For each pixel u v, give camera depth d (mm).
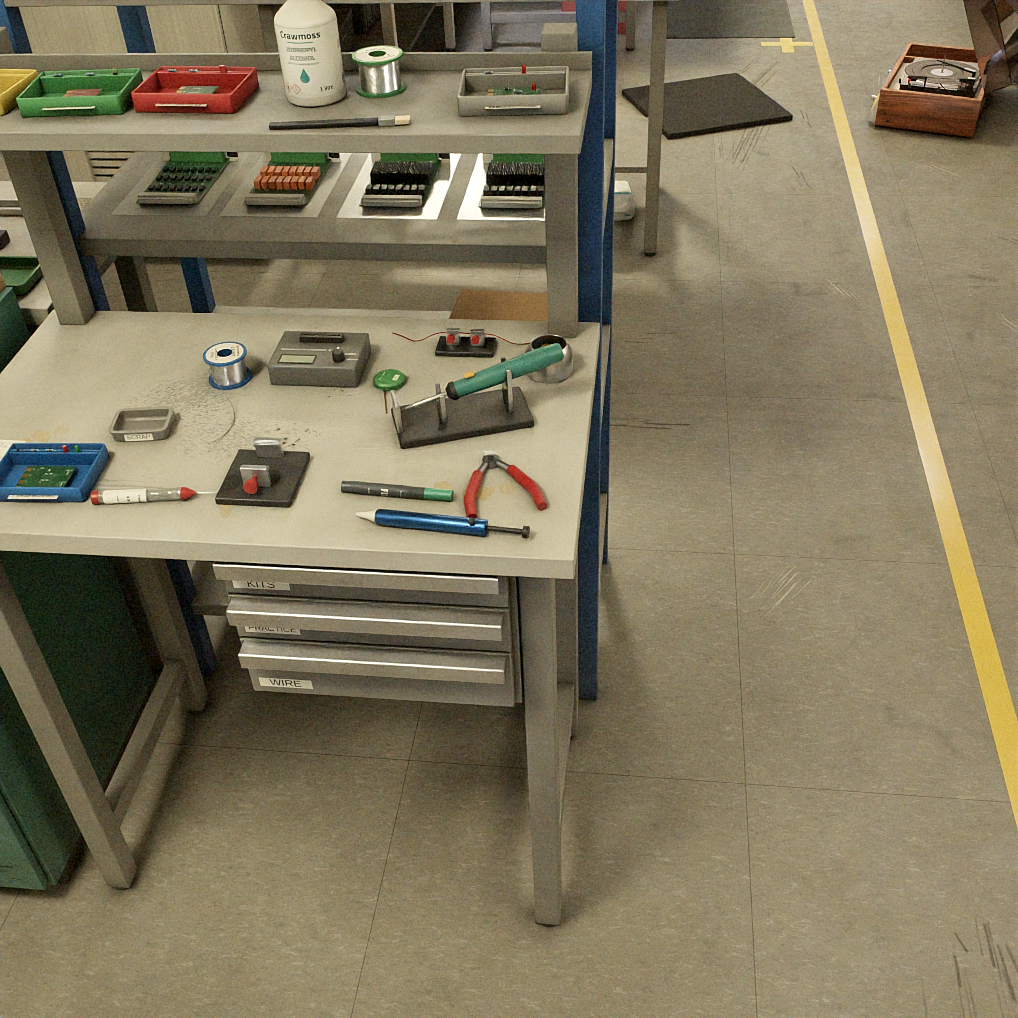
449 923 1839
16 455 1398
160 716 2006
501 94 1261
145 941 1838
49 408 1506
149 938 1842
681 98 4488
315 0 1235
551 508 1304
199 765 2105
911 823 1945
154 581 1967
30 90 1316
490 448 1396
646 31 5192
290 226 1665
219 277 3557
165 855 1960
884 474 2671
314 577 1306
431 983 1763
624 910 1844
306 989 1764
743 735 2104
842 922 1812
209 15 3093
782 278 3401
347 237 1630
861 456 2727
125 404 1505
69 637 1874
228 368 1507
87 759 1733
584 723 2142
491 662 1383
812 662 2234
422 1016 1724
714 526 2555
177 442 1434
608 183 1749
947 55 4471
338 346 1533
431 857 1934
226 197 1752
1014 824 1935
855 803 1981
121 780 1888
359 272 3543
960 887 1850
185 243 1648
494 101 1230
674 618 2341
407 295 3419
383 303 3388
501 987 1753
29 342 1638
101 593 1979
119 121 1277
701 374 3026
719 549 2496
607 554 2481
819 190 3849
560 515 1294
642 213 3773
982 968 1744
